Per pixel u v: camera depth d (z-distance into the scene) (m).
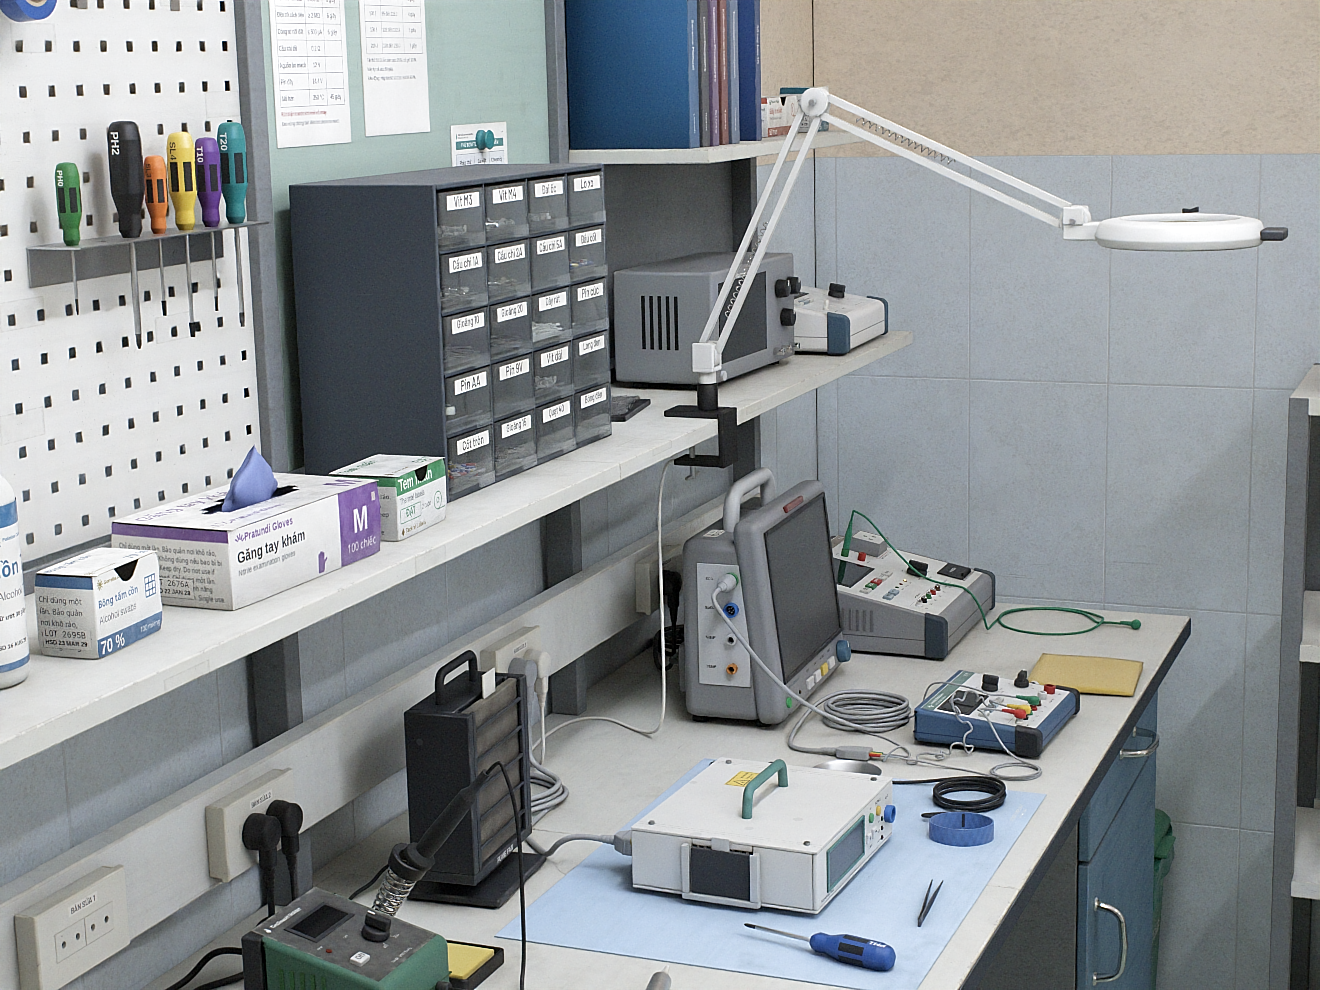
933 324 3.874
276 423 2.175
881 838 2.378
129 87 2.002
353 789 2.300
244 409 2.143
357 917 2.010
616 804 2.566
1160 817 3.781
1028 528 3.880
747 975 2.075
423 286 2.119
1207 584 3.776
